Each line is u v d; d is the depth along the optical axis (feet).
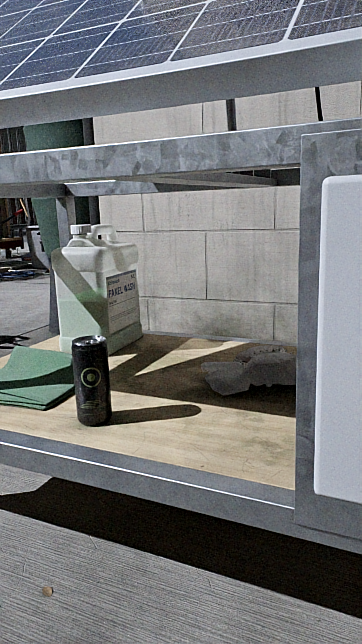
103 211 5.629
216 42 1.622
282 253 4.860
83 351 2.323
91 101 1.727
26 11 2.699
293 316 4.949
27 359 3.179
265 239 4.902
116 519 2.840
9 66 2.122
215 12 1.812
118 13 2.170
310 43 1.382
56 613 2.207
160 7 2.048
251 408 2.561
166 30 1.842
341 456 1.352
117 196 5.509
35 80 1.903
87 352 2.323
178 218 5.252
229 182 2.541
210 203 5.064
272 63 1.433
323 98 4.409
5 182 1.949
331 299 1.272
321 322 1.298
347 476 1.358
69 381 2.919
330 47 1.353
